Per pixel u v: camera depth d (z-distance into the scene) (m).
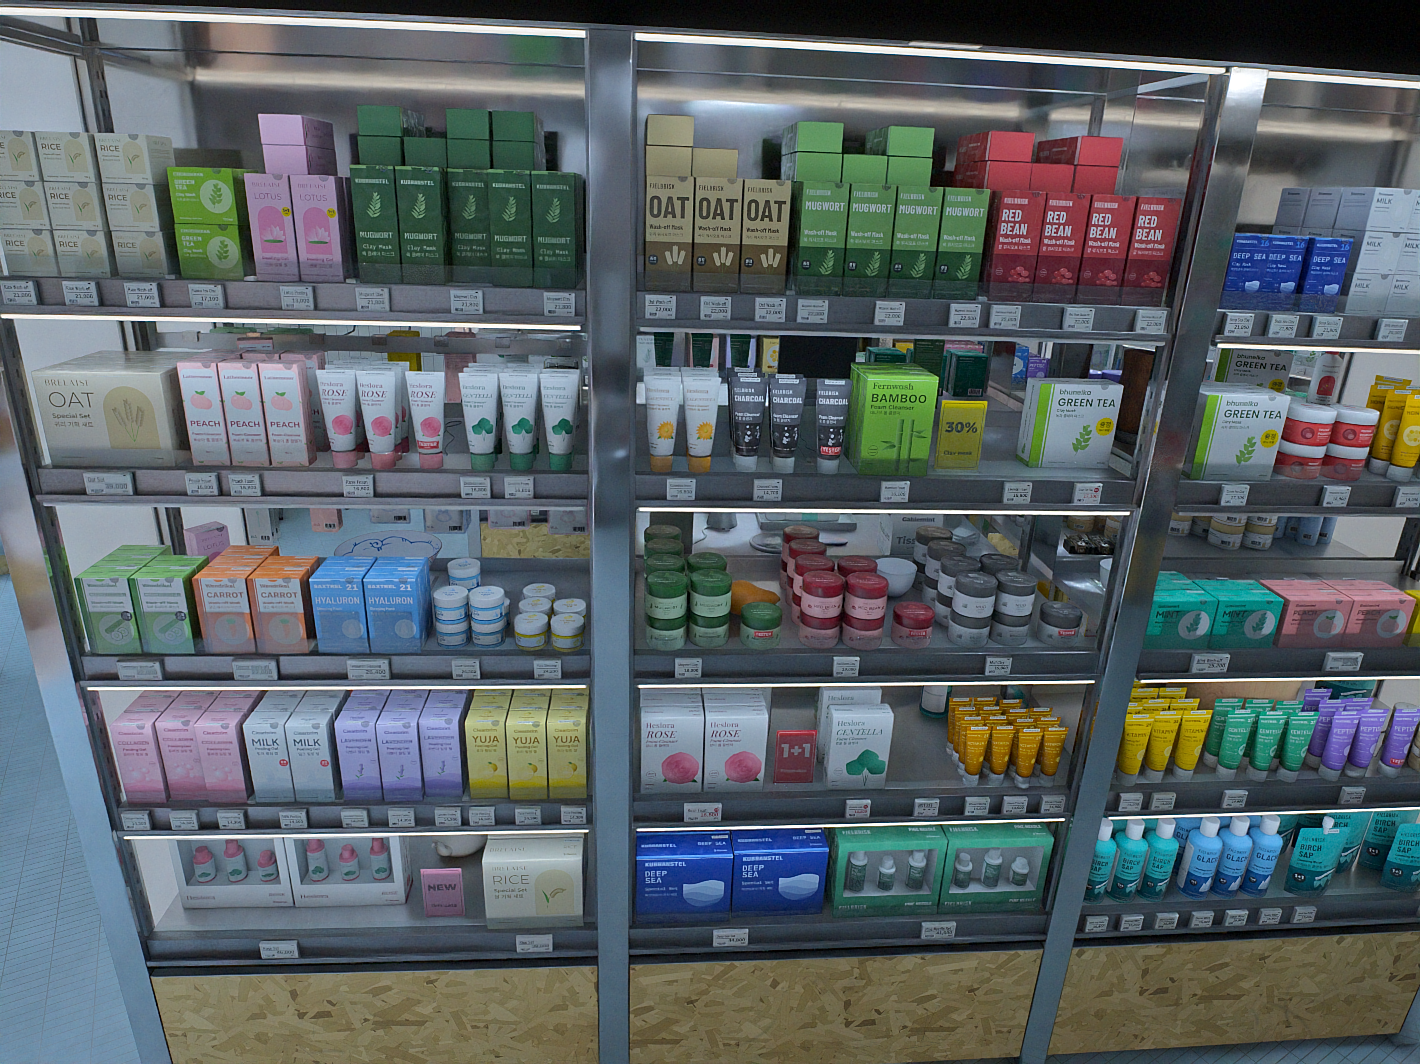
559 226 1.310
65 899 2.339
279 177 1.257
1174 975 1.907
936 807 1.703
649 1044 1.856
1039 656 1.616
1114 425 1.550
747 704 1.681
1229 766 1.771
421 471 1.415
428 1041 1.807
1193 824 1.907
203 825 1.606
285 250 1.292
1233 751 1.760
